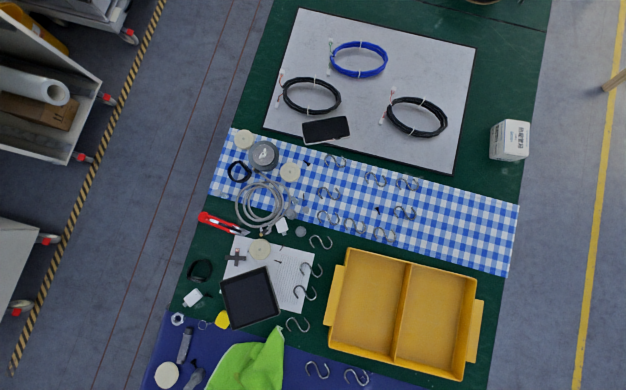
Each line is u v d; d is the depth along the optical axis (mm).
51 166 1511
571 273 1430
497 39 745
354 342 626
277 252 659
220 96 1574
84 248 1445
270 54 737
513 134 648
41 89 1108
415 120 700
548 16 756
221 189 681
